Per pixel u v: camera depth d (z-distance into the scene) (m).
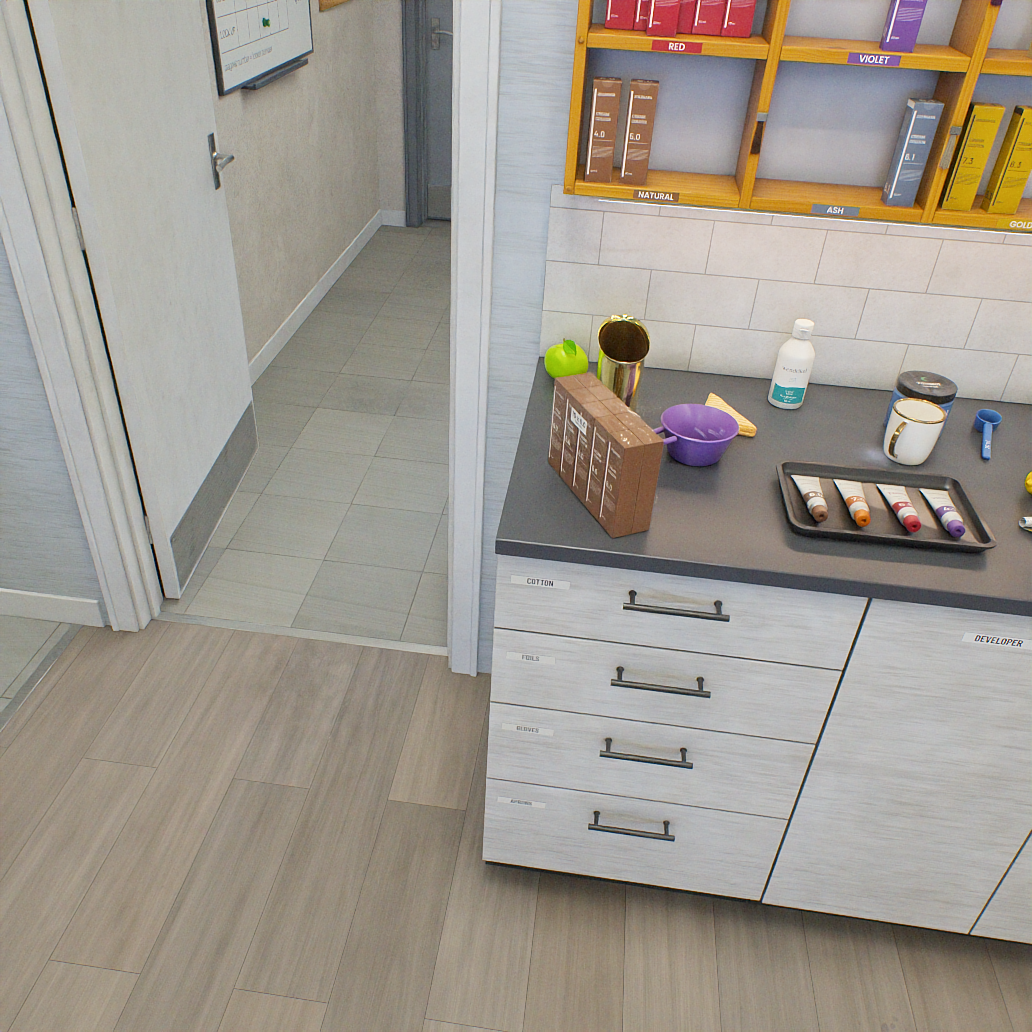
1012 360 1.698
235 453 2.944
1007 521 1.408
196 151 2.456
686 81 1.503
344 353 3.896
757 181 1.551
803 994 1.711
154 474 2.304
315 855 1.902
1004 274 1.611
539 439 1.550
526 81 1.541
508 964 1.730
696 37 1.379
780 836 1.629
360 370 3.770
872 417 1.671
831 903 1.720
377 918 1.794
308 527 2.851
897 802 1.538
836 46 1.363
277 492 3.003
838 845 1.622
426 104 5.100
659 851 1.700
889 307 1.671
